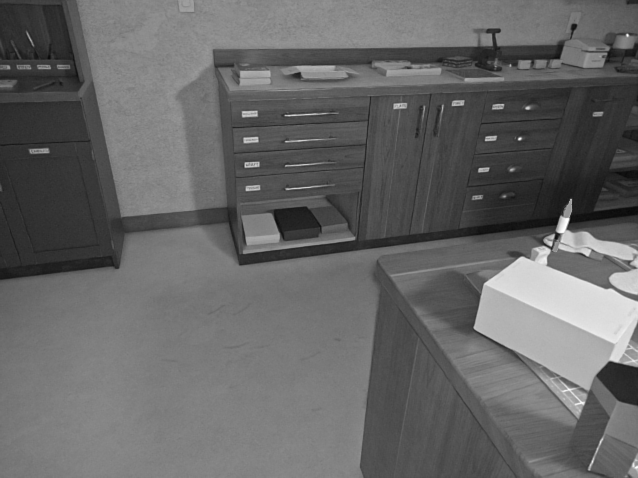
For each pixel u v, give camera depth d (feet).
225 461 4.624
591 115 7.939
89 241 7.125
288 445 4.796
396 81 6.910
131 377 5.538
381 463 3.969
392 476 3.749
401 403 3.398
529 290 2.522
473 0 8.279
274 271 7.586
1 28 6.536
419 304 2.926
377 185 7.430
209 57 7.522
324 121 6.652
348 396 5.372
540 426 2.155
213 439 4.835
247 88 6.205
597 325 2.266
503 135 7.637
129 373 5.591
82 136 6.350
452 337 2.666
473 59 8.757
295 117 6.503
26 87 6.104
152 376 5.558
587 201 8.922
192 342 6.081
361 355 5.957
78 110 6.181
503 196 8.220
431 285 3.112
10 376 5.515
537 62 8.075
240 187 6.787
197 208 8.740
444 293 3.037
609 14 9.173
